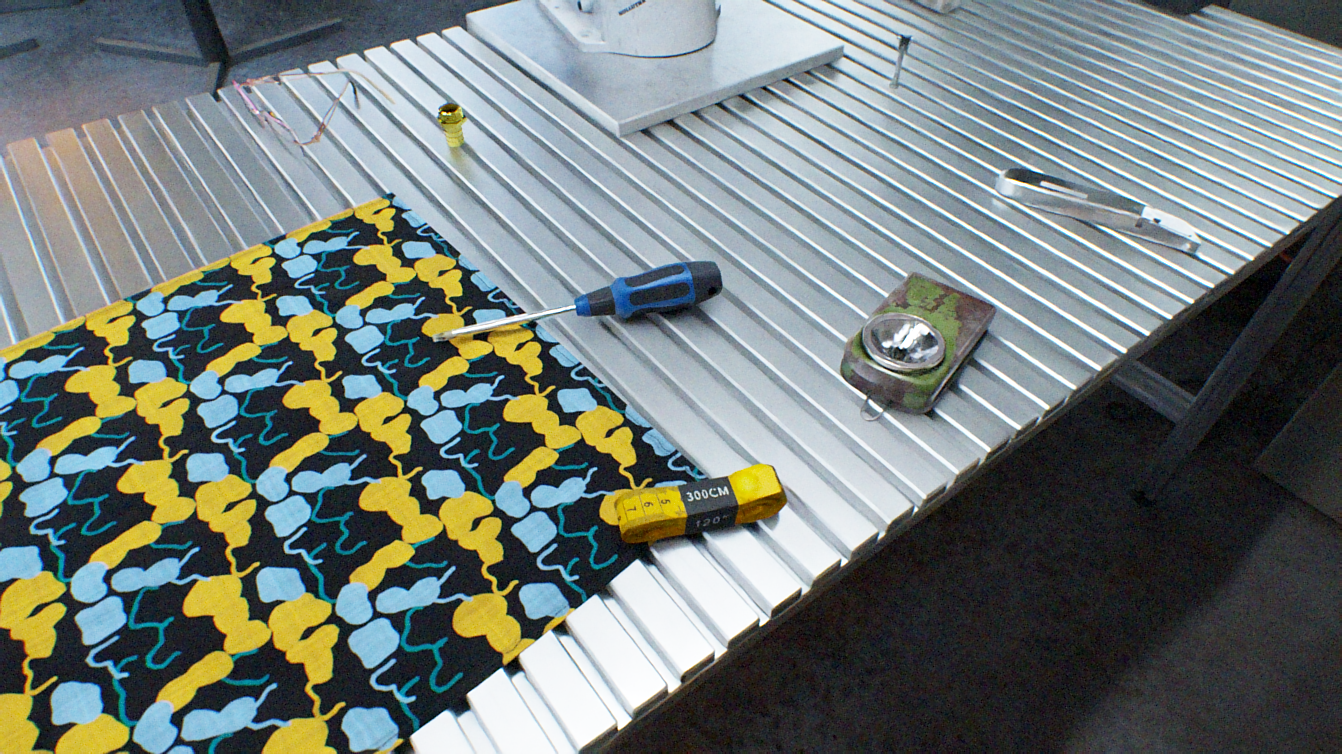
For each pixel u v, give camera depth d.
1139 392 1.296
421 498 0.481
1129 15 1.001
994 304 0.619
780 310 0.605
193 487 0.483
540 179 0.735
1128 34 0.957
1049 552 1.318
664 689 0.407
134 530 0.461
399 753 0.394
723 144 0.767
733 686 1.154
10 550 0.451
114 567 0.445
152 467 0.492
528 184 0.714
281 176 0.733
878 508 0.484
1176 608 1.253
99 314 0.585
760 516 0.475
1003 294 0.624
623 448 0.510
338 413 0.525
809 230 0.675
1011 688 1.161
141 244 0.663
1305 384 1.595
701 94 0.801
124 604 0.430
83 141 0.769
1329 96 0.860
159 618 0.425
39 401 0.527
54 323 0.579
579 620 0.431
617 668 0.413
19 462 0.493
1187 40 0.949
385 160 0.736
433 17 2.687
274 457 0.499
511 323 0.571
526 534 0.465
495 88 0.834
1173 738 1.117
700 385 0.551
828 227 0.685
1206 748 1.109
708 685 1.154
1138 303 0.625
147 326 0.577
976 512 1.369
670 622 0.431
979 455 0.526
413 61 0.871
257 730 0.387
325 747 0.382
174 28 2.589
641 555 0.472
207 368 0.550
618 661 0.415
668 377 0.559
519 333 0.580
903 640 1.208
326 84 0.833
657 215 0.686
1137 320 0.606
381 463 0.498
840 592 1.260
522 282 0.622
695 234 0.683
